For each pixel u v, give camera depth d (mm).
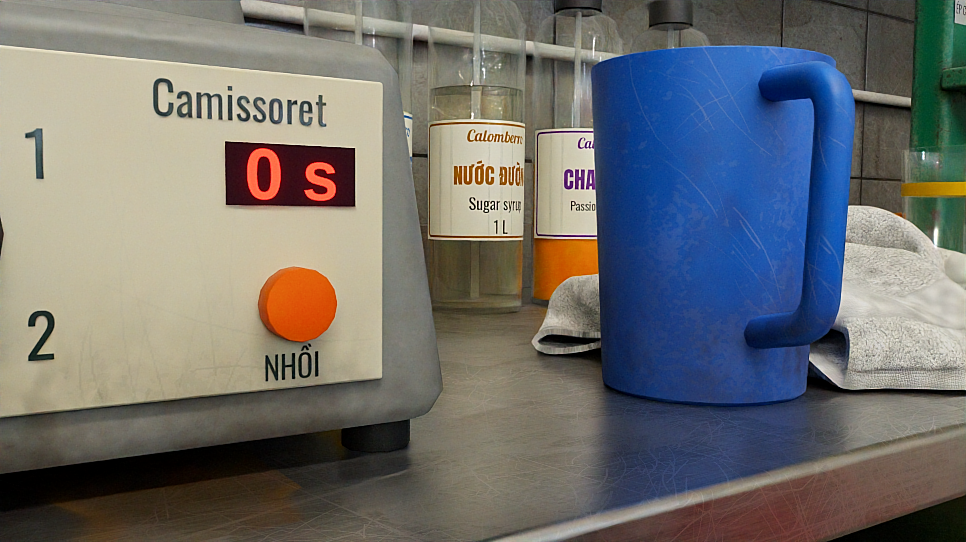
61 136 228
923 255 490
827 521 297
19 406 226
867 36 1326
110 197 235
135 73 236
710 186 363
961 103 870
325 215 268
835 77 319
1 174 221
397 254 285
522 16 963
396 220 284
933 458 333
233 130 251
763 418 354
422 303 294
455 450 302
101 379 236
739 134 360
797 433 330
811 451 305
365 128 273
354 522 231
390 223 283
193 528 226
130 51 238
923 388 407
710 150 362
